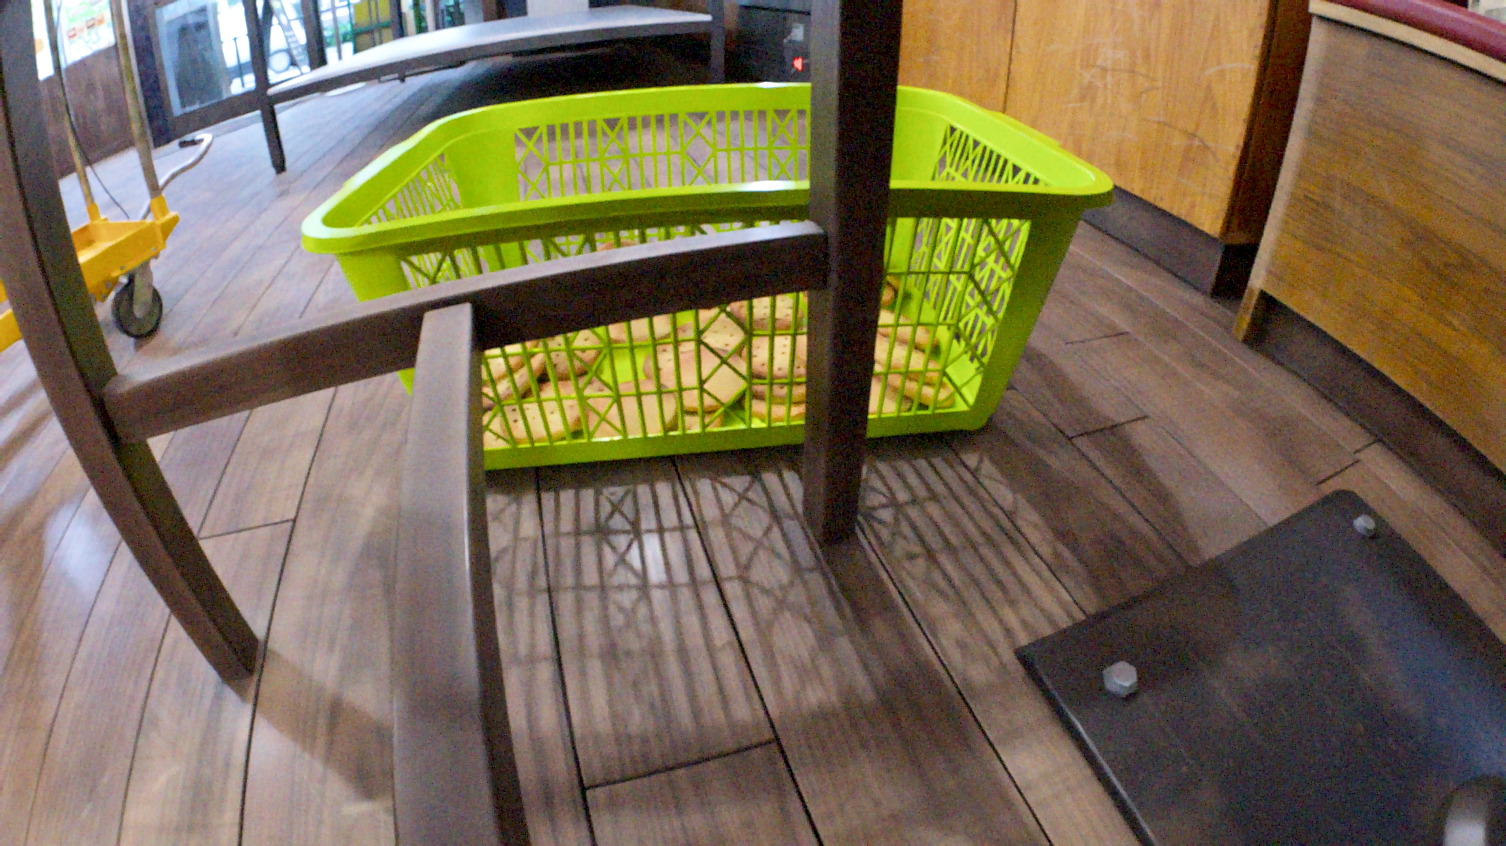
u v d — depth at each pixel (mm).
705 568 406
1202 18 603
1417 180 402
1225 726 293
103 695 271
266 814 246
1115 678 316
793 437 492
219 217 1110
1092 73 806
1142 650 338
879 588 395
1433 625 323
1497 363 361
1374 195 452
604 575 398
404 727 113
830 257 310
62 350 175
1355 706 288
